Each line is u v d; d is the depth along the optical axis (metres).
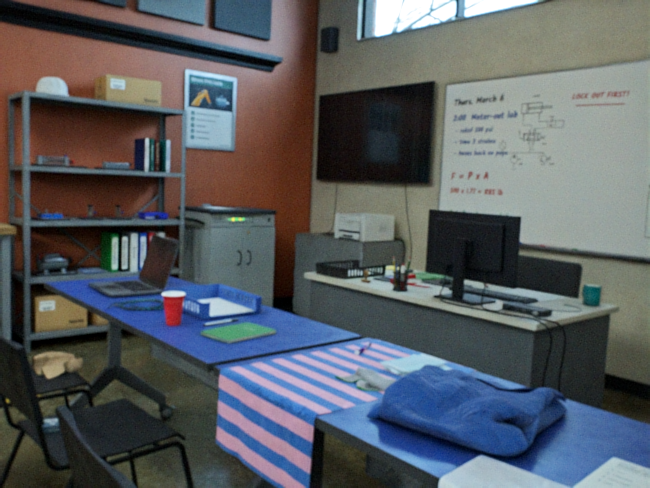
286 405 1.426
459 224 2.919
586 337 2.806
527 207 4.426
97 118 4.829
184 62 5.260
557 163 4.241
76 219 4.565
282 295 6.209
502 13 4.550
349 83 5.831
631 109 3.854
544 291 3.460
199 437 2.999
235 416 1.600
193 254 5.127
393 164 5.305
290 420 1.418
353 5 5.757
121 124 4.958
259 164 5.867
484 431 1.176
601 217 4.019
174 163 5.294
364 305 3.250
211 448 2.882
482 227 2.812
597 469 1.151
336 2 5.936
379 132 5.421
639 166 3.828
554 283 3.409
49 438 1.875
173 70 5.202
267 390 1.502
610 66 3.945
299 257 5.638
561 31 4.205
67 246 4.778
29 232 4.196
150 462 2.714
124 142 4.989
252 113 5.758
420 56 5.159
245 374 1.618
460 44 4.846
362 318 3.265
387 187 5.495
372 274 3.539
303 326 2.200
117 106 4.506
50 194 4.657
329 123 5.927
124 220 4.677
